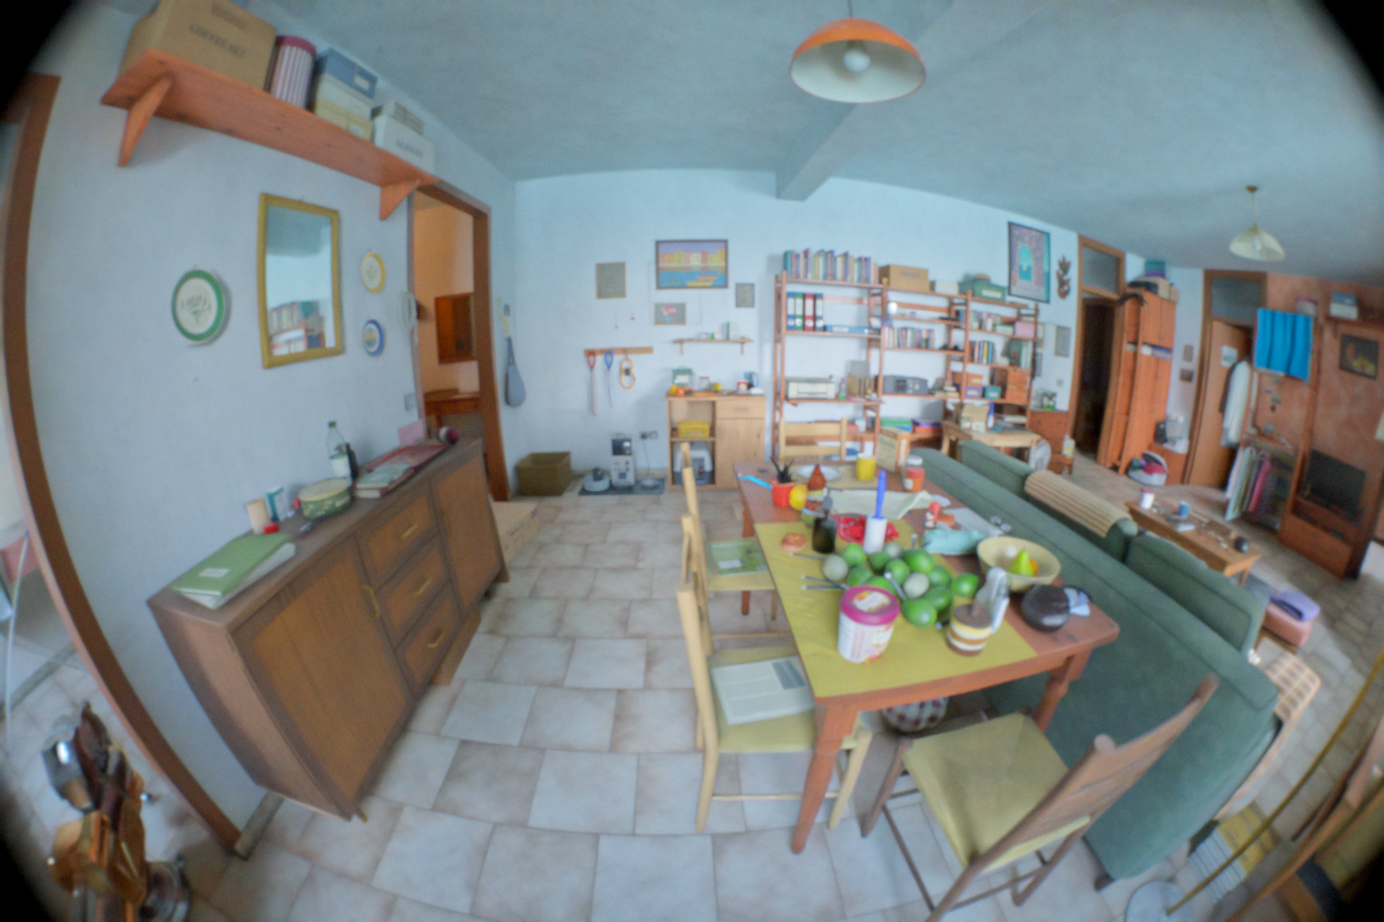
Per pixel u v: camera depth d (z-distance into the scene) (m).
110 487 0.505
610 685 1.729
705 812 1.050
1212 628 0.623
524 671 1.776
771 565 1.163
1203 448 3.514
